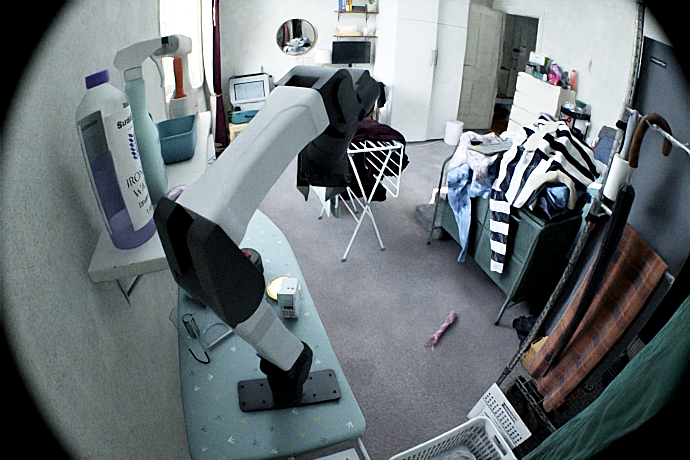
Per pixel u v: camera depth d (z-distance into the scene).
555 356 0.829
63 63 0.267
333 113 0.374
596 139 3.025
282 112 0.327
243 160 0.298
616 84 2.530
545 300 1.821
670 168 0.474
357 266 2.193
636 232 0.569
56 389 0.189
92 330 0.317
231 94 3.409
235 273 0.294
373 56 3.872
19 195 0.193
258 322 0.387
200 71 2.962
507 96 5.095
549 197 1.360
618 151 0.604
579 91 3.081
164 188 0.487
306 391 0.587
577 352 0.757
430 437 1.245
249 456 0.468
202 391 0.567
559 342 0.844
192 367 0.610
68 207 0.310
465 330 1.765
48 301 0.227
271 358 0.453
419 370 1.555
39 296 0.210
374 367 1.571
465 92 4.418
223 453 0.463
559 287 0.872
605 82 2.669
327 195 0.587
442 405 1.383
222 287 0.283
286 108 0.327
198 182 0.293
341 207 2.776
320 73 0.353
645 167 0.549
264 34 3.240
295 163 3.461
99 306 0.359
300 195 2.916
